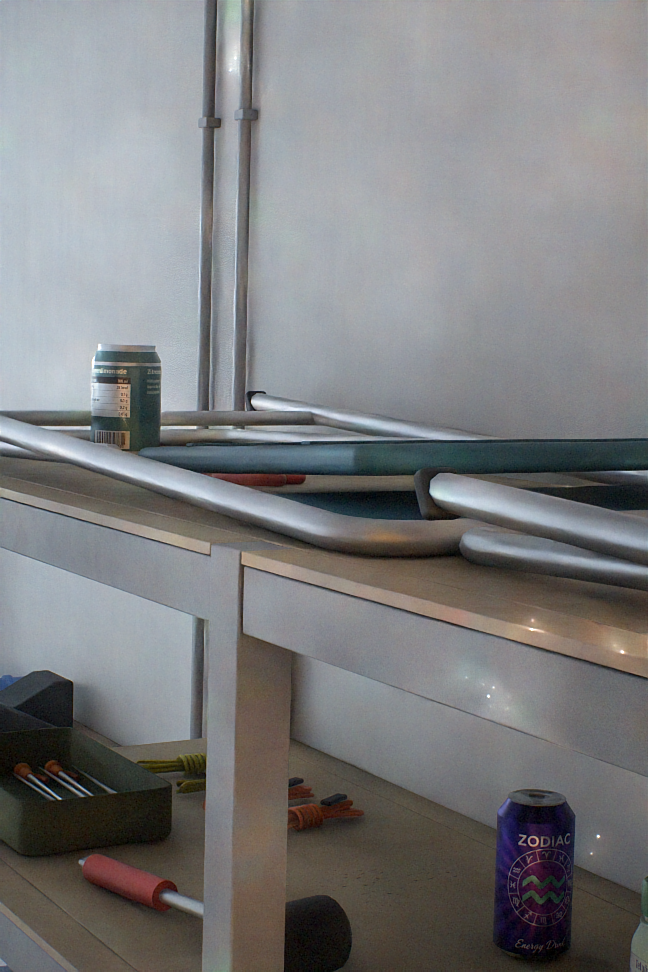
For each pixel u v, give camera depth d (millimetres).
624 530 821
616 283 1498
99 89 2491
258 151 2069
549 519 870
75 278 2587
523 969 1294
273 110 2034
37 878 1477
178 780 1812
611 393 1507
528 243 1607
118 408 1613
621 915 1422
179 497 1196
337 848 1586
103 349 1622
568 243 1555
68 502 1285
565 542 869
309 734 1991
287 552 1023
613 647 732
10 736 1795
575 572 895
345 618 923
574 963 1309
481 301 1674
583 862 1555
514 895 1307
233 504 1118
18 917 1379
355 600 913
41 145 2698
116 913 1394
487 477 1625
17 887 1452
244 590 1025
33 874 1488
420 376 1771
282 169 2018
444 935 1363
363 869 1526
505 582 921
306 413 1837
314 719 1980
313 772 1859
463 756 1718
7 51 2823
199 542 1074
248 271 2099
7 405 2861
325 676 1956
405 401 1797
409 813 1709
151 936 1343
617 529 826
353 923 1385
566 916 1314
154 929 1359
